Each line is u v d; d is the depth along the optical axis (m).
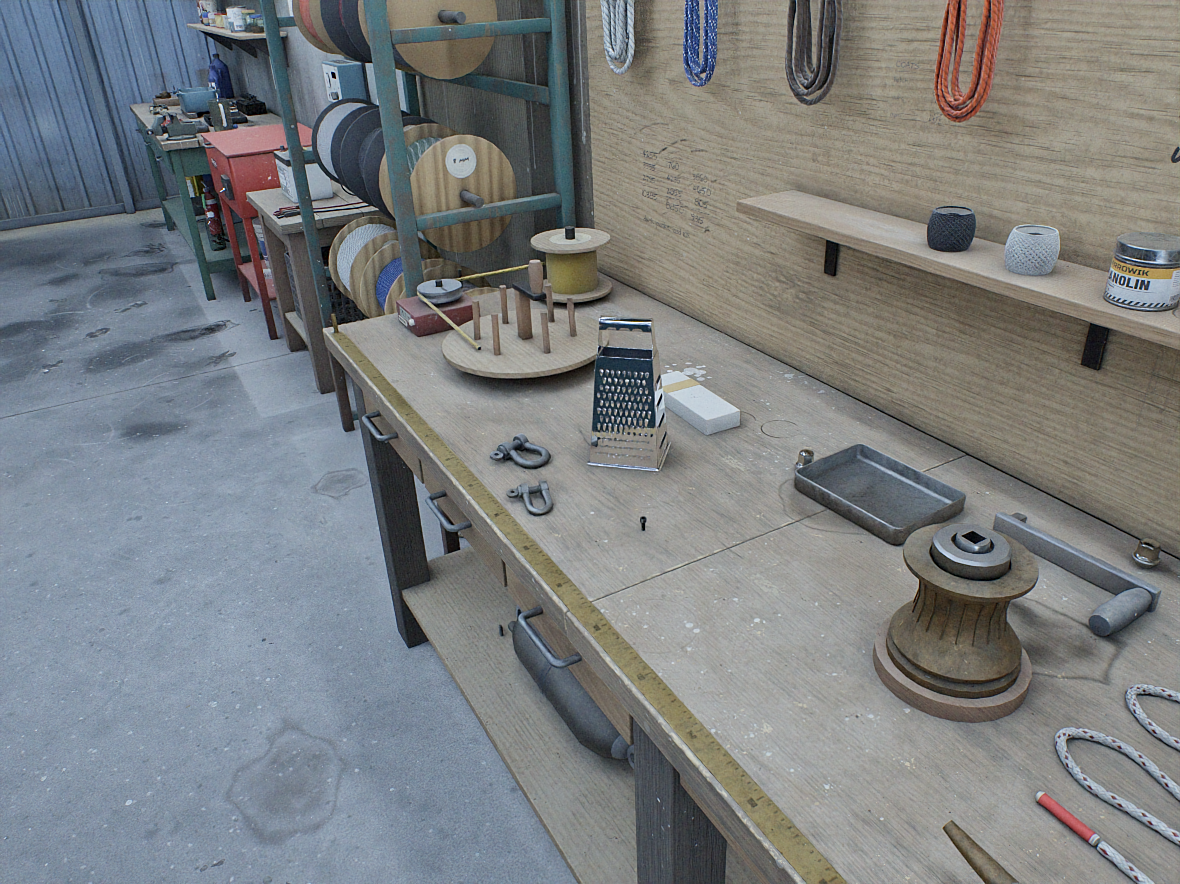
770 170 1.653
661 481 1.386
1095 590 1.110
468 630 2.168
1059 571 1.147
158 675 2.358
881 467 1.382
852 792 0.859
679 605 1.119
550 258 2.094
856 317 1.558
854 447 1.402
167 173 7.274
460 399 1.681
